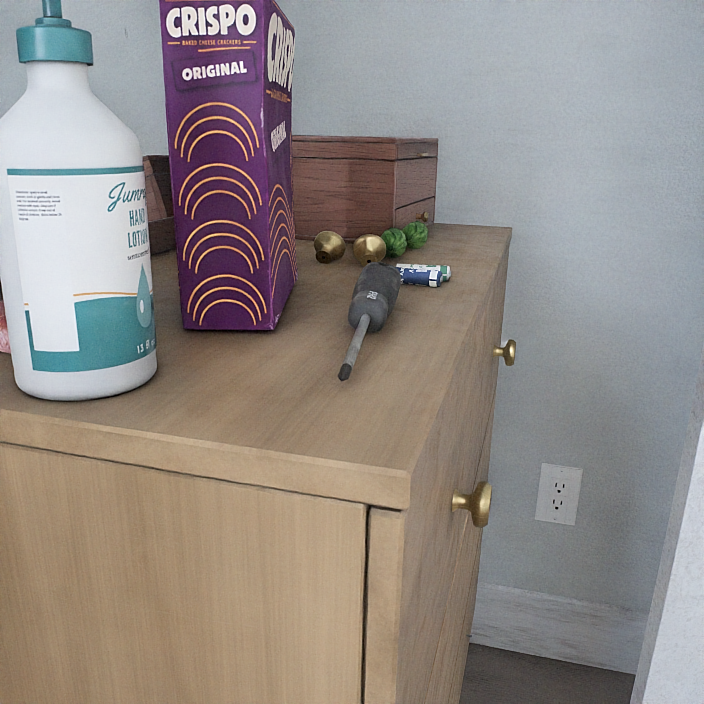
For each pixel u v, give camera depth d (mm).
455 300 546
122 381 333
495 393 1057
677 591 884
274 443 289
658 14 923
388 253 709
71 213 297
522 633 1269
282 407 327
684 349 1049
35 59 293
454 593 627
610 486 1149
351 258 719
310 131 1107
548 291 1080
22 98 301
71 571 335
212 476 293
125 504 311
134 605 330
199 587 314
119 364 329
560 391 1123
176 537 309
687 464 841
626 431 1113
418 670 394
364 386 357
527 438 1164
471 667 1249
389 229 724
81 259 305
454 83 1024
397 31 1024
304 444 289
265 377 367
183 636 327
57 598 344
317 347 419
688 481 837
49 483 321
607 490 1153
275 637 311
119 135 307
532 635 1264
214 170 412
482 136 1037
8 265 308
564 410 1131
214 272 433
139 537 315
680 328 1041
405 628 317
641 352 1068
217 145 407
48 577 341
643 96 959
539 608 1243
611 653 1230
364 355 406
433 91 1036
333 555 288
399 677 315
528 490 1193
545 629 1253
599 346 1084
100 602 336
